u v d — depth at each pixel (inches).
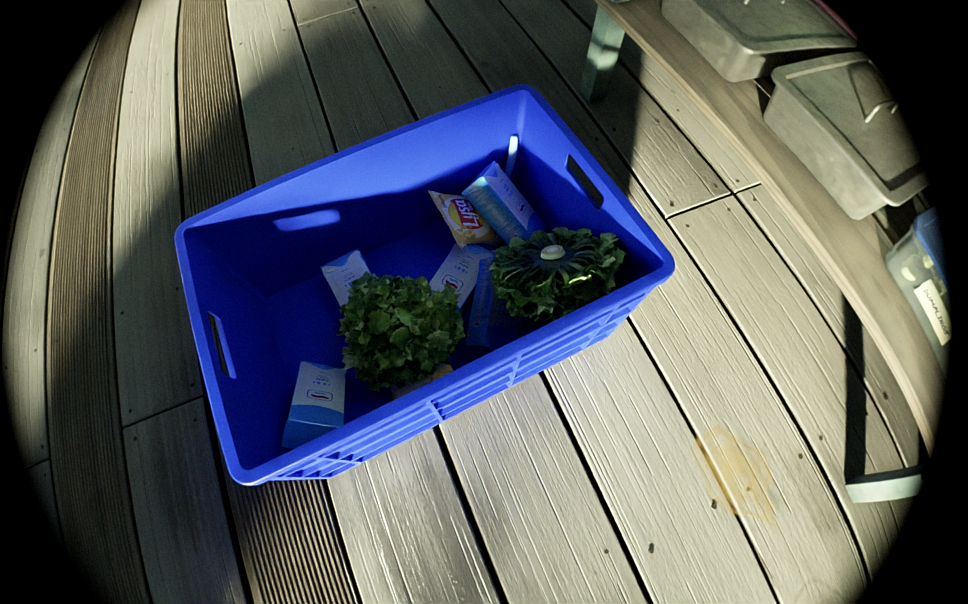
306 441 20.96
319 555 23.84
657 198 32.98
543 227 29.18
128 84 41.42
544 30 41.53
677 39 26.64
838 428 25.71
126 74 42.29
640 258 21.40
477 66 39.35
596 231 24.24
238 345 21.94
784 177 21.95
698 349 28.09
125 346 29.20
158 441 26.46
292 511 24.84
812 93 20.59
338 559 23.75
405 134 23.22
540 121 24.48
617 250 21.31
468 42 40.87
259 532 24.33
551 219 29.00
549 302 20.42
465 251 28.04
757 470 24.94
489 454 25.87
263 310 28.52
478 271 26.97
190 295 19.57
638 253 21.37
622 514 24.38
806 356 27.69
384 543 24.08
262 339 25.84
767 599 22.05
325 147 35.77
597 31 31.51
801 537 23.23
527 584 23.04
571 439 26.27
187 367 28.50
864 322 19.14
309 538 24.21
